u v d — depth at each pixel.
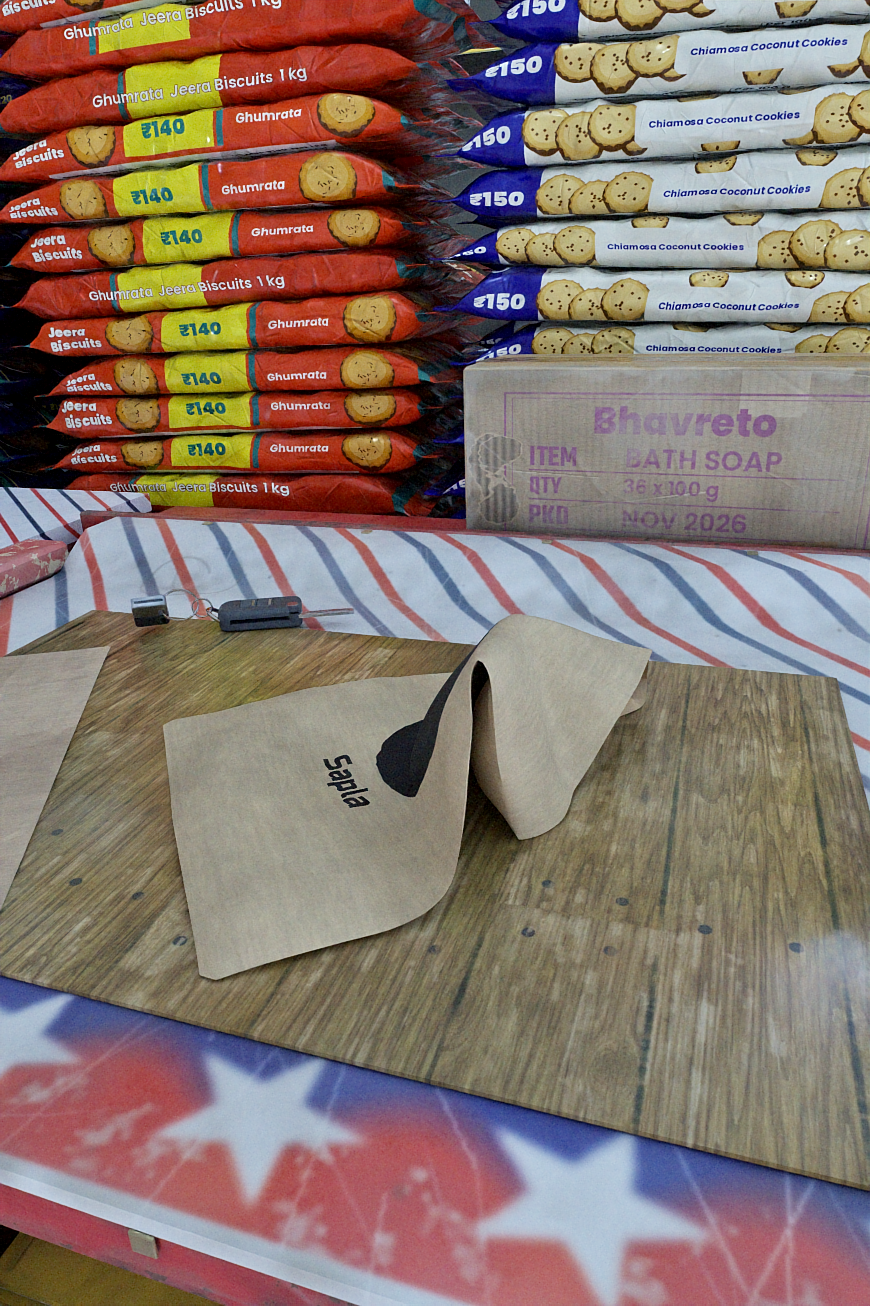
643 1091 0.258
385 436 0.960
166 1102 0.262
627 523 0.717
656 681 0.521
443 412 1.201
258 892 0.334
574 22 0.750
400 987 0.300
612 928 0.323
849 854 0.360
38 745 0.468
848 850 0.362
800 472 0.658
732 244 0.783
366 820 0.388
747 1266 0.213
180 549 0.756
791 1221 0.223
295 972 0.308
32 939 0.328
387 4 0.784
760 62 0.716
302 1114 0.257
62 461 1.096
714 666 0.544
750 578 0.622
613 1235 0.221
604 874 0.353
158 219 0.942
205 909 0.332
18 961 0.317
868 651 0.557
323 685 0.531
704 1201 0.228
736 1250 0.216
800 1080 0.259
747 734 0.457
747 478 0.673
